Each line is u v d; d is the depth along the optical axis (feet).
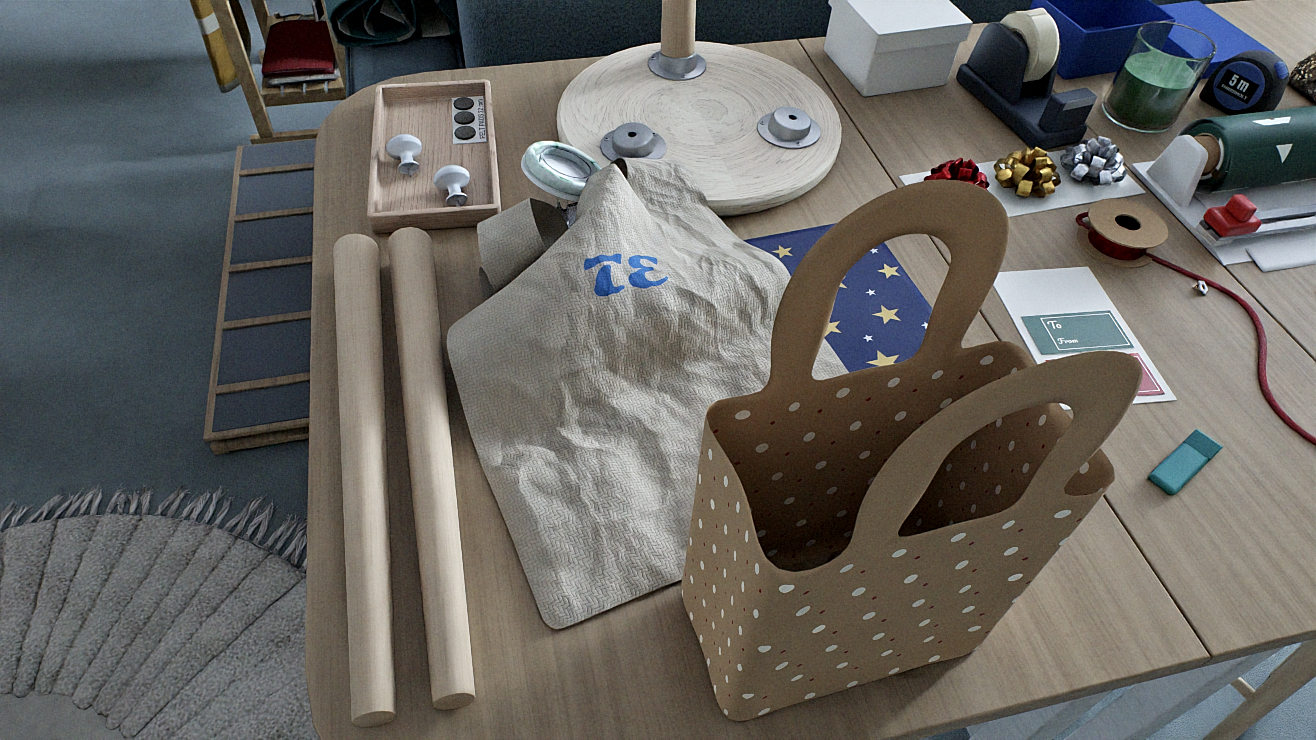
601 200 2.262
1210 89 3.223
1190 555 1.982
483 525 1.957
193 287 5.778
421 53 4.116
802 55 3.361
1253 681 4.310
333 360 2.257
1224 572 1.957
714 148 2.804
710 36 3.601
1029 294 2.525
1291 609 1.904
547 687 1.725
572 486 1.983
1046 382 0.984
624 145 2.721
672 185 2.602
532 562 1.879
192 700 3.999
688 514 1.973
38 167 6.530
